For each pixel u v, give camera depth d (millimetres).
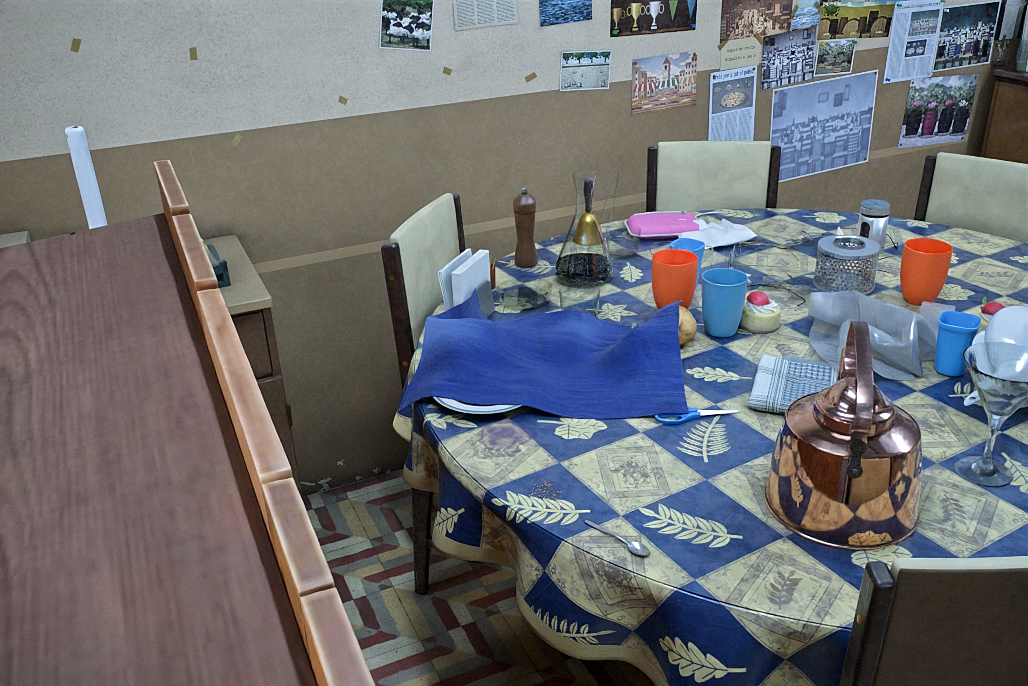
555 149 2505
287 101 2156
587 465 1391
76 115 1982
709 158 2405
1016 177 2145
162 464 740
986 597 947
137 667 548
